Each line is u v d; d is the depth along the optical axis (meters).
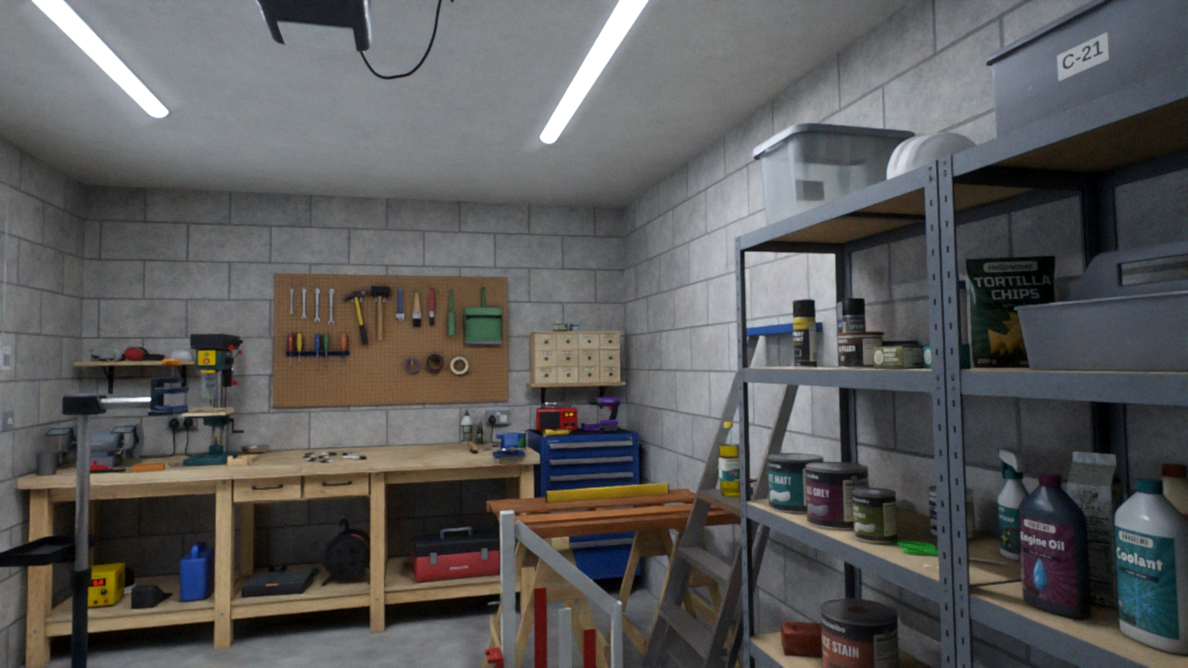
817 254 2.538
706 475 2.807
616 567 4.195
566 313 4.695
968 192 1.661
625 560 4.211
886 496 1.698
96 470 3.399
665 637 2.771
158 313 4.087
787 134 1.961
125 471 3.449
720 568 2.489
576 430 4.589
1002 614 1.256
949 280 1.376
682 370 3.784
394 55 2.390
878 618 1.826
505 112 2.949
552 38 2.280
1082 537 1.199
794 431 2.689
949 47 1.920
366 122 3.048
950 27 1.916
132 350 3.901
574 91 2.648
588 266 4.749
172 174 3.831
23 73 2.496
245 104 2.820
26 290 3.395
